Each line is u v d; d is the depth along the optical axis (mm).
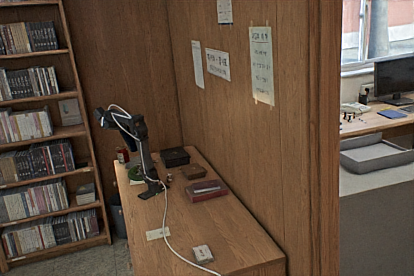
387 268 1688
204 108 2516
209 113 2418
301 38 1180
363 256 1629
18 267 3032
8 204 2875
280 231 1648
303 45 1176
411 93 4060
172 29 3040
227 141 2154
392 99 3813
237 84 1833
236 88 1856
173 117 3365
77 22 2937
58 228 3042
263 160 1687
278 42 1358
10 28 2571
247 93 1729
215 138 2387
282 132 1453
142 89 3218
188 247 1715
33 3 2550
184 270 1568
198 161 2670
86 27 2964
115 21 3013
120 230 3223
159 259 1653
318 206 1343
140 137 2155
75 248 3140
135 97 3219
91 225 3112
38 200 2933
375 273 1676
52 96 2736
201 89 2504
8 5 2514
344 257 1599
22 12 2800
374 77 3643
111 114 2233
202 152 2800
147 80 3210
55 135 2827
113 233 3349
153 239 1802
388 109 3590
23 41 2613
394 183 1568
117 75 3127
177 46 2975
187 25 2558
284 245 1635
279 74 1393
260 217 1857
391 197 1584
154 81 3229
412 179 1589
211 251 1671
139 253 1709
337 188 1346
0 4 2501
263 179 1728
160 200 2167
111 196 3297
